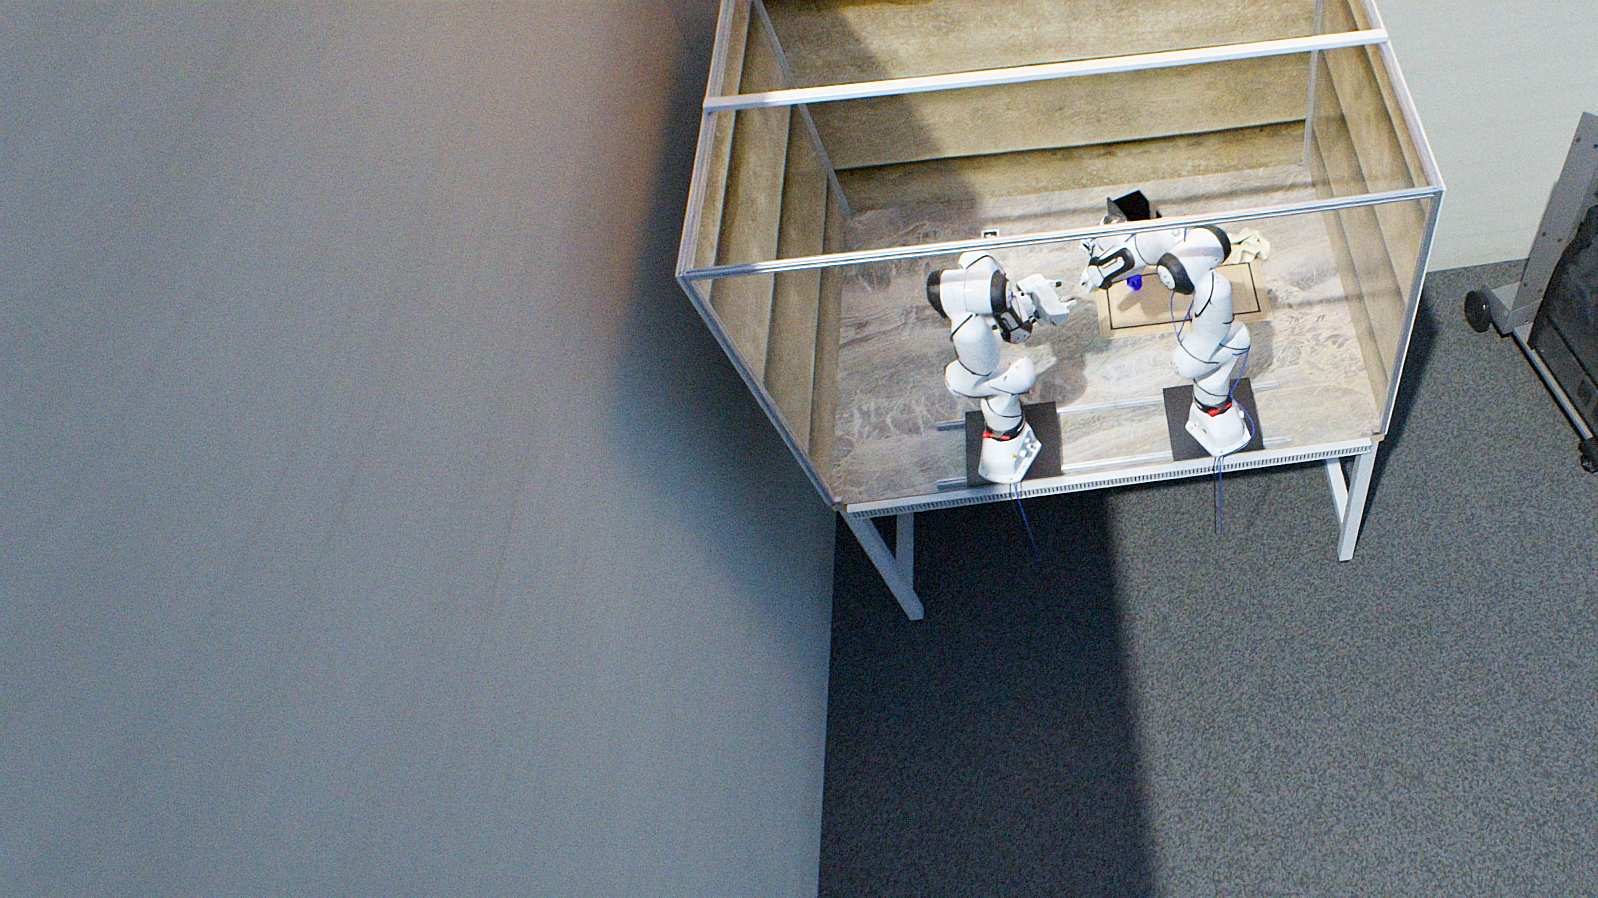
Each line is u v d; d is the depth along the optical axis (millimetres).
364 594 1629
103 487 1341
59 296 1357
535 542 2074
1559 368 4137
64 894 1278
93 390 1356
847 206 3699
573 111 2492
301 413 1577
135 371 1395
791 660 3382
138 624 1345
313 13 1784
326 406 1620
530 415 2121
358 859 1565
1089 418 3233
